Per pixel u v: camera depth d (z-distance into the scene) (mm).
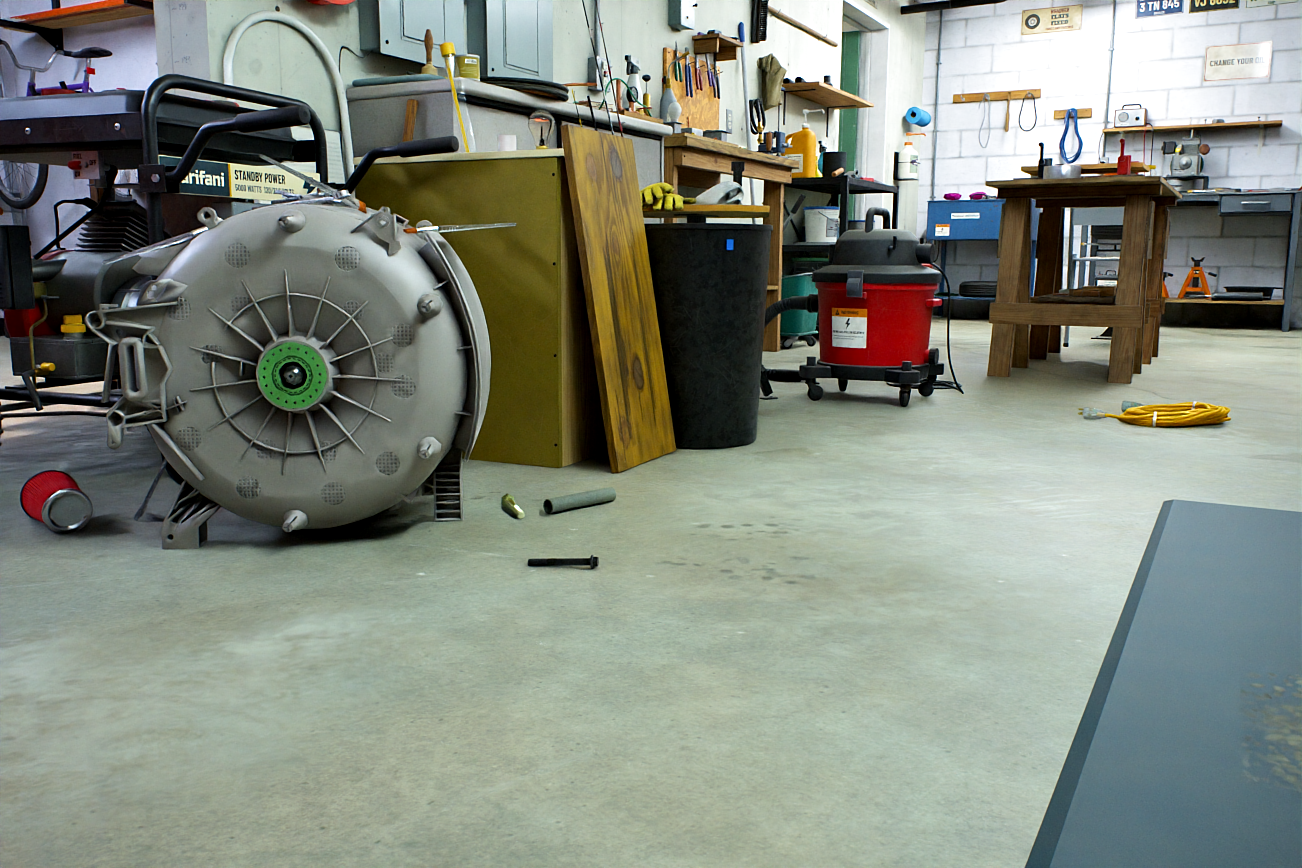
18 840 825
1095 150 7823
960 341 5938
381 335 1597
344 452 1620
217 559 1593
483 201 2281
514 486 2112
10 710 1060
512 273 2276
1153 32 7541
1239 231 7453
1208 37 7385
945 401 3412
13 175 5876
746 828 847
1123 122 7551
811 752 978
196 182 2023
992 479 2200
